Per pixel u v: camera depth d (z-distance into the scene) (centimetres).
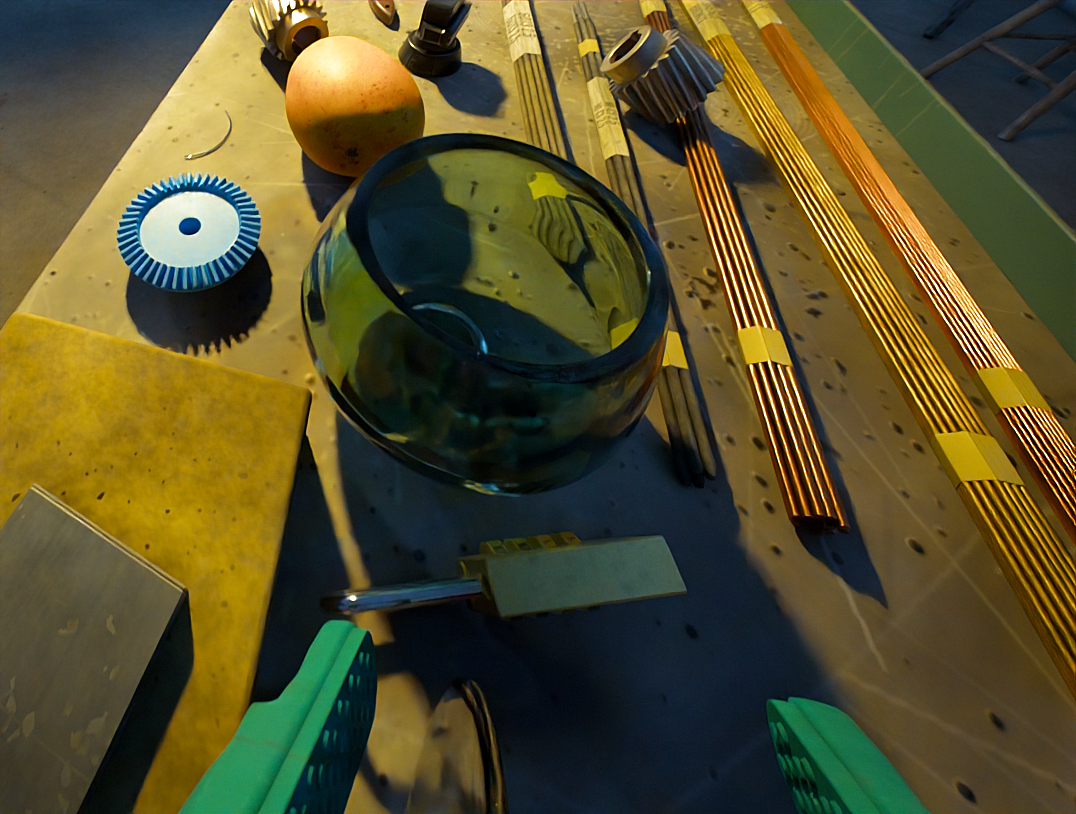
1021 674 15.4
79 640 12.2
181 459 15.7
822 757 7.9
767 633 16.0
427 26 33.3
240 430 16.3
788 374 20.3
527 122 30.9
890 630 16.0
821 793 7.9
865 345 22.5
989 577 17.0
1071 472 18.1
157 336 22.5
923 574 17.0
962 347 21.8
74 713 11.4
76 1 202.7
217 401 16.9
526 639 15.8
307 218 27.0
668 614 16.3
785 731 8.8
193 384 17.3
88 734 11.1
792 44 36.9
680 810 13.5
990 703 15.0
